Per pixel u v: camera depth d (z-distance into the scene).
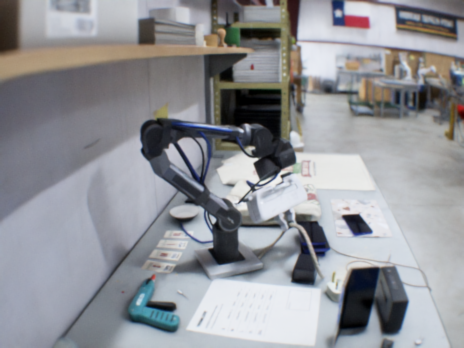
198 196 0.964
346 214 1.313
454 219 3.274
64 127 0.812
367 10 12.690
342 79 13.833
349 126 7.740
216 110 2.387
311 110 9.790
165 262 1.070
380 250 1.082
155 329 0.788
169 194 1.595
